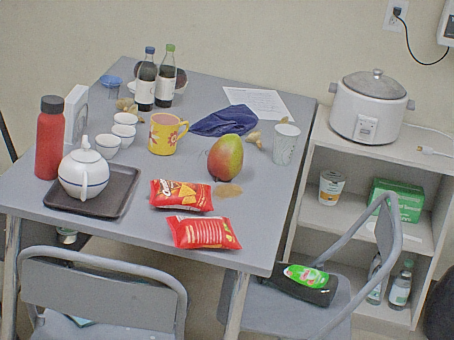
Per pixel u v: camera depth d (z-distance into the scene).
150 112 2.701
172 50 2.665
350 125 2.764
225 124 2.639
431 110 2.998
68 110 2.360
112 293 1.865
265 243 2.096
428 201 3.129
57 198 2.121
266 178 2.416
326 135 2.816
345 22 2.922
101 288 1.862
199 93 2.914
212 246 2.005
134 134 2.423
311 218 2.942
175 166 2.391
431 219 3.082
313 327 2.294
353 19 2.912
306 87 3.049
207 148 2.531
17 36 3.179
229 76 3.087
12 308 2.263
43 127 2.131
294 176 2.457
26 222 2.529
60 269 1.863
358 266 3.303
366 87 2.730
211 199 2.253
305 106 2.966
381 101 2.706
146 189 2.244
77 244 2.468
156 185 2.189
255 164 2.486
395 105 2.724
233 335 2.159
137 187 2.246
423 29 2.881
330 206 3.045
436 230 2.928
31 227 2.510
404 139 2.895
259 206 2.261
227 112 2.793
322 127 2.872
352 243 3.264
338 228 2.910
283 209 2.268
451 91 2.955
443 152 2.849
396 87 2.763
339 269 3.268
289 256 3.293
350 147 2.760
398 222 2.204
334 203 3.052
